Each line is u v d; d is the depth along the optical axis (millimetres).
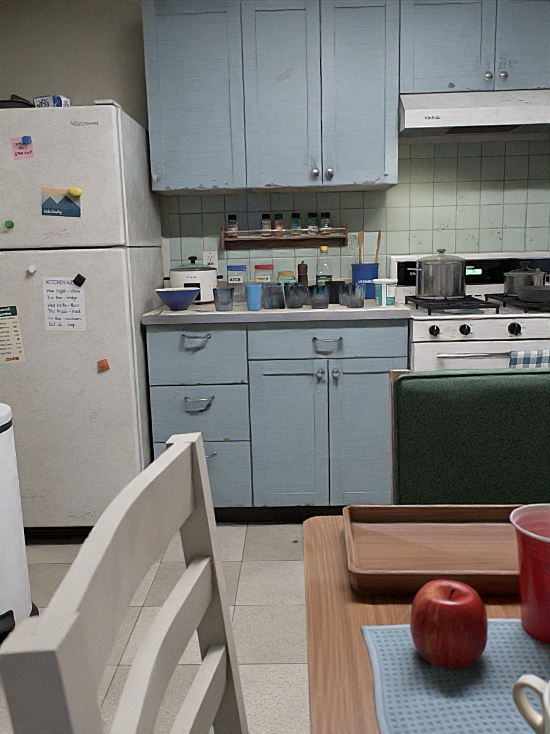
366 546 864
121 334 2387
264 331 2529
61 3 2889
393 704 576
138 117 2971
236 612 2084
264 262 3076
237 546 2545
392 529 914
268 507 2753
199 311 2537
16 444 2477
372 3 2563
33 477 2500
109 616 461
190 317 2497
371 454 2620
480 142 2951
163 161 2695
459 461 1208
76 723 354
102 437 2463
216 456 2629
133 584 540
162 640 573
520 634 673
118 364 2409
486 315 2426
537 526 703
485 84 2608
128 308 2377
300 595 2175
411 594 758
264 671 1791
